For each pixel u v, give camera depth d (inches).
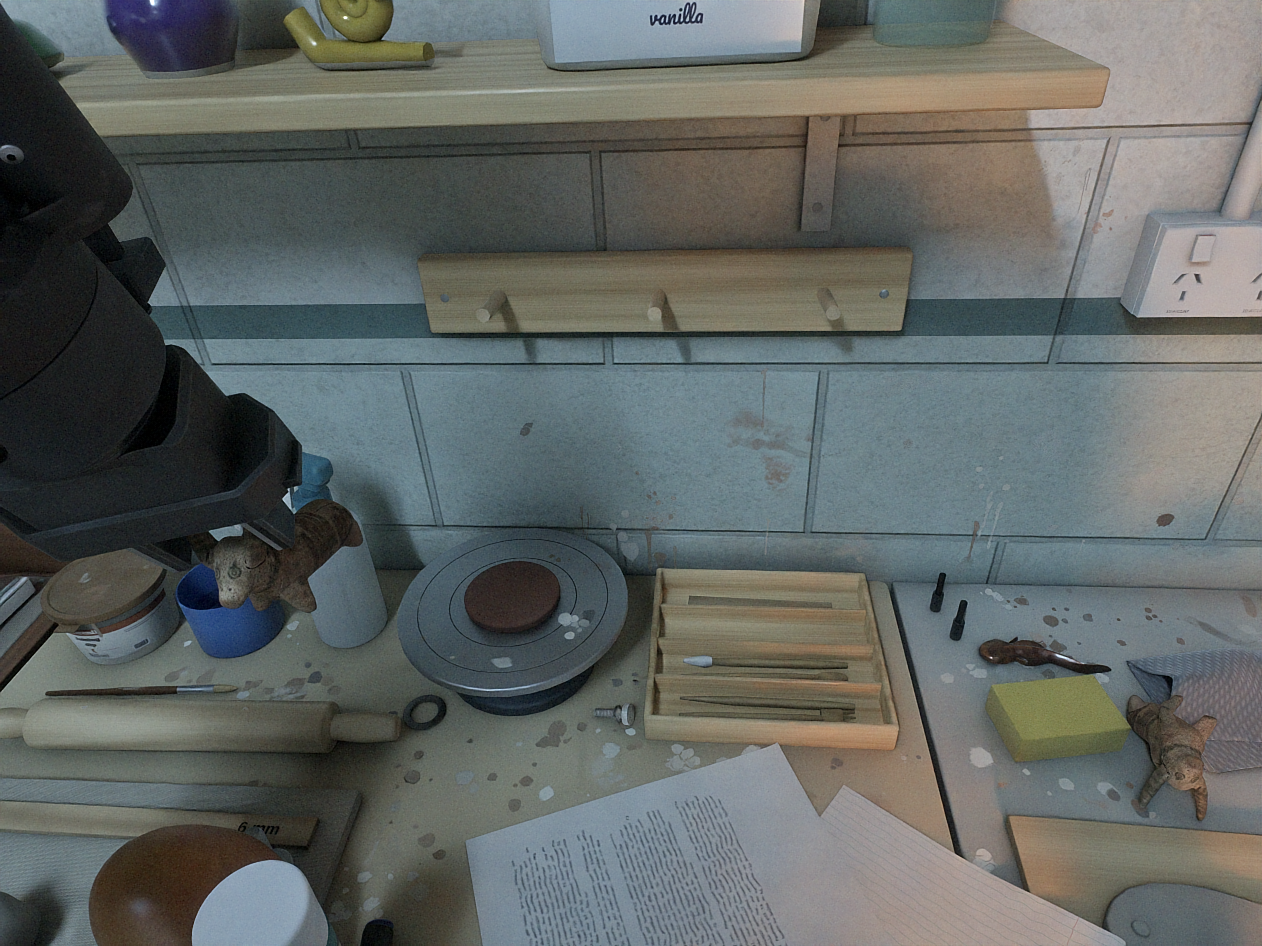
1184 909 22.72
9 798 27.86
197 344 31.58
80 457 11.26
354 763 28.98
